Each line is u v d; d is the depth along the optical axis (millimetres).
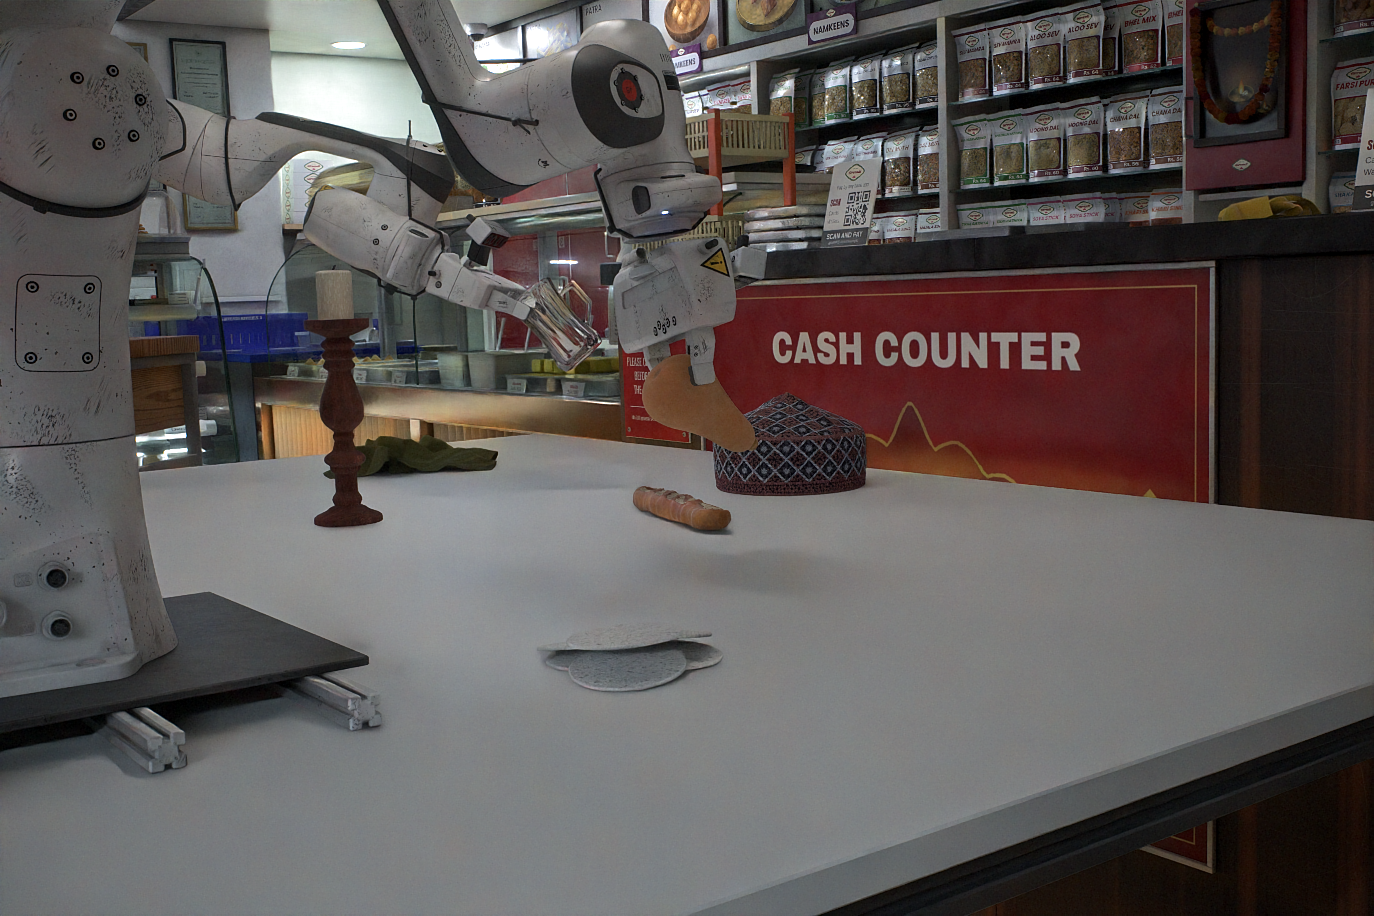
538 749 824
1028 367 2094
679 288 1270
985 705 880
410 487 2012
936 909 703
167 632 977
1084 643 1021
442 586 1305
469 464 2202
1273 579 1212
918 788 739
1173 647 1001
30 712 837
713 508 1553
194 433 3162
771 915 628
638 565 1373
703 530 1562
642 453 2340
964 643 1033
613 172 1306
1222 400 1852
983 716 857
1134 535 1441
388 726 879
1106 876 2073
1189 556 1323
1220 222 1799
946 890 716
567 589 1272
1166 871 1989
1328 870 1795
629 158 1296
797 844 670
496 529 1618
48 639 906
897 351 2304
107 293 924
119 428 946
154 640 956
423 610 1206
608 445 2483
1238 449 1840
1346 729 906
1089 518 1553
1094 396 2006
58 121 833
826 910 647
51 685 886
